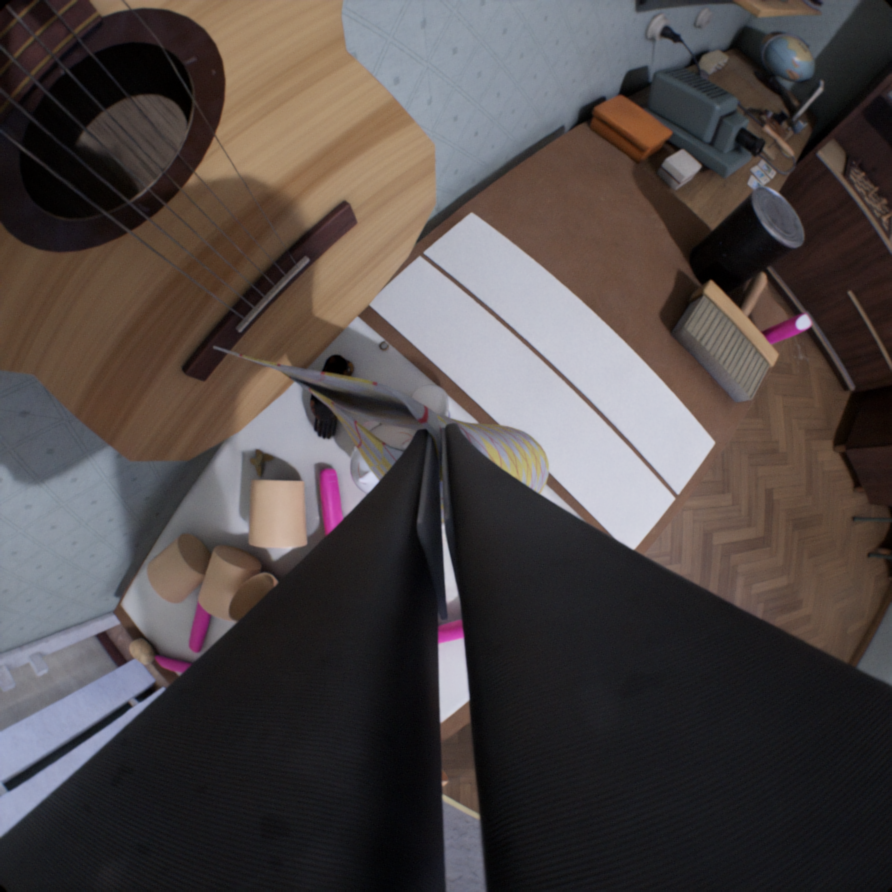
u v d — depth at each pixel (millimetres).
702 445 528
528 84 423
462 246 551
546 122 561
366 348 547
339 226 257
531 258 548
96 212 152
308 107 153
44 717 635
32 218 76
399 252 370
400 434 379
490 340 542
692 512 1308
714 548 1297
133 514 499
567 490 531
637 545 525
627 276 546
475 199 557
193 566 475
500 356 541
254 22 83
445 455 80
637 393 535
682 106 488
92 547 436
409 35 237
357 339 548
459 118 412
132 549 556
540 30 314
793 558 1282
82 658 1087
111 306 152
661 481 529
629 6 314
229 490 540
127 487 445
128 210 121
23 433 225
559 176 558
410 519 53
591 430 533
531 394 537
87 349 154
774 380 1326
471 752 1273
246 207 184
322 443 541
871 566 1256
